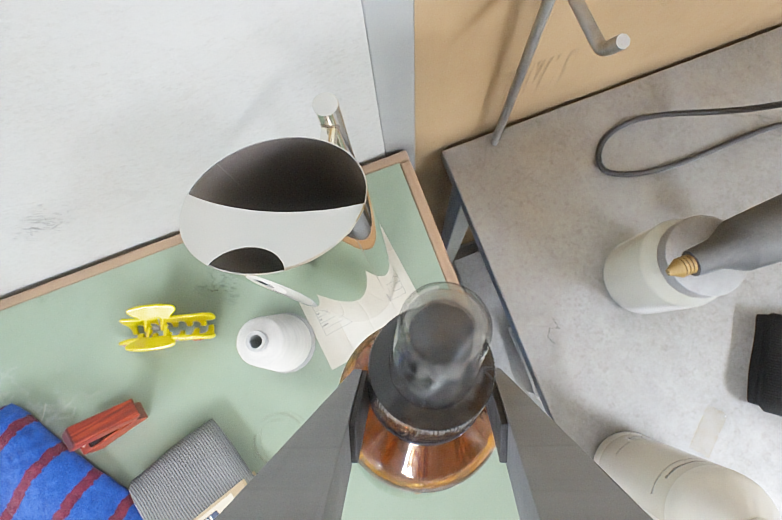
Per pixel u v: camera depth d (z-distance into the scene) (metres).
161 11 0.284
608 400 0.575
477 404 0.136
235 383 0.546
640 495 0.439
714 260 0.403
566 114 0.645
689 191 0.619
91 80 0.315
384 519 0.513
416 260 0.565
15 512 0.496
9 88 0.297
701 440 0.562
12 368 0.559
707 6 0.537
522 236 0.616
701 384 0.574
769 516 0.357
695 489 0.380
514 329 0.601
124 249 0.590
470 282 1.244
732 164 0.624
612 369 0.581
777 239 0.392
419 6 0.364
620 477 0.484
